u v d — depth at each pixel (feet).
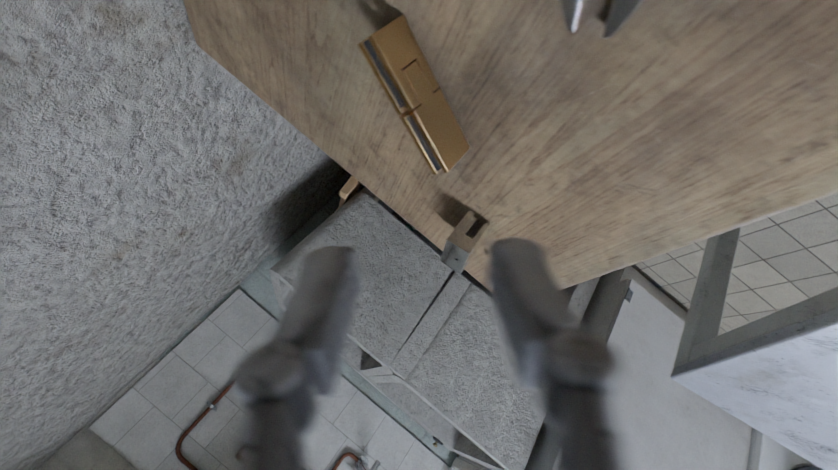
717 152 0.724
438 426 4.409
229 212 3.151
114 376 3.562
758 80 0.613
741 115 0.660
